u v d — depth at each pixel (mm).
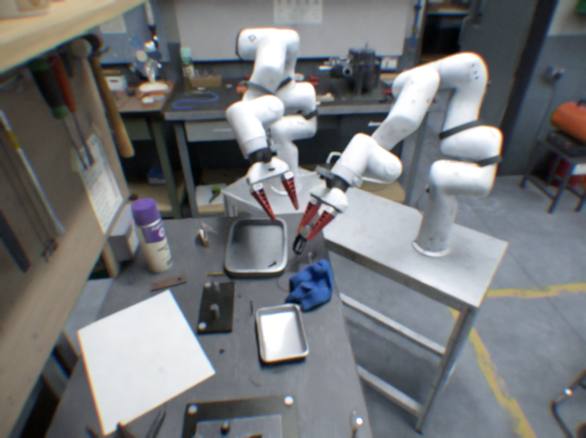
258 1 2274
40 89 645
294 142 2876
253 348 819
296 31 2391
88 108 873
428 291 1139
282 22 2352
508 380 1710
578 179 2989
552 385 1688
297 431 666
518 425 1547
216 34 2359
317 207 1014
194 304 921
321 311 901
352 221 1382
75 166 796
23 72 637
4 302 564
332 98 2127
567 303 2078
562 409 1600
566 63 2708
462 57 1000
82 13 459
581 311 2032
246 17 2319
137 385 749
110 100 884
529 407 1608
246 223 1172
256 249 1082
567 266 2320
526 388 1678
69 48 800
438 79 1002
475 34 3302
